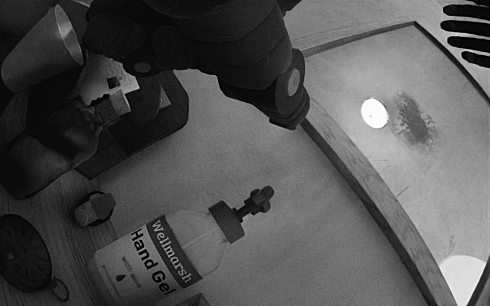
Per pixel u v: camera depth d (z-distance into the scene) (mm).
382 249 229
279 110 51
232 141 289
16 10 66
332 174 274
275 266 222
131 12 62
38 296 64
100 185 252
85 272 124
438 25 606
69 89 141
